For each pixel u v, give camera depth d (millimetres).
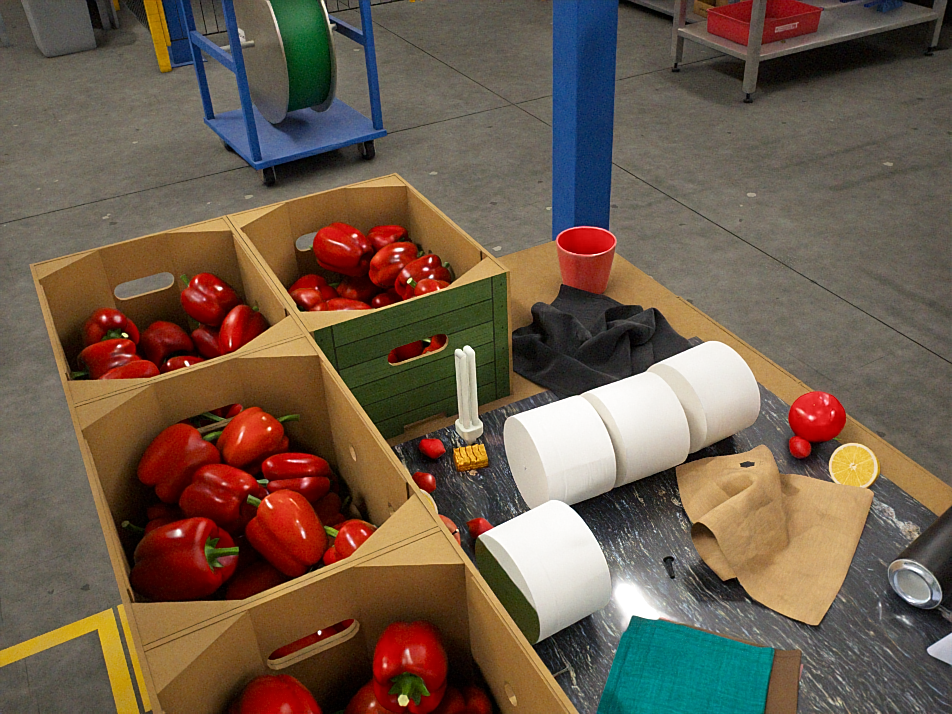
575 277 1647
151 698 775
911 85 4137
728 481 1180
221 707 859
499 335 1381
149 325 1512
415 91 4359
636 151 3677
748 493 1130
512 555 1004
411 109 4168
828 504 1206
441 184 3506
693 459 1309
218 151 3868
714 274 2881
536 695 810
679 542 1183
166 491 1118
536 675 786
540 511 1061
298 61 3361
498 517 1233
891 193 3279
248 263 1412
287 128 3704
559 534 1026
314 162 3730
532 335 1542
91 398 1123
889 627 1063
